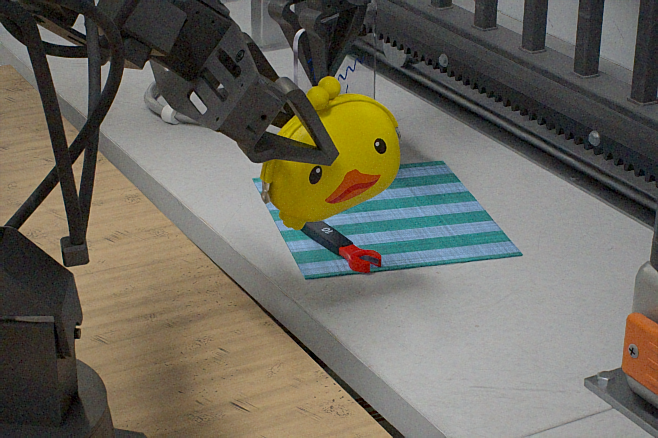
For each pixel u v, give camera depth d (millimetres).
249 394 915
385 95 1455
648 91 1173
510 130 1348
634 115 1167
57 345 714
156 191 1265
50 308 691
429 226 1173
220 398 910
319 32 1131
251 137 859
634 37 1515
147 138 1345
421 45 1380
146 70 1517
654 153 1132
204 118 864
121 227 1135
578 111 1214
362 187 978
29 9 843
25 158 1259
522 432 906
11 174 1227
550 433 905
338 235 1135
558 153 1291
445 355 991
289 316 1073
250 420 888
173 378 931
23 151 1274
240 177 1264
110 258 1086
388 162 984
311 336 1047
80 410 745
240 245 1143
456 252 1130
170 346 968
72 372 746
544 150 1308
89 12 661
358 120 963
